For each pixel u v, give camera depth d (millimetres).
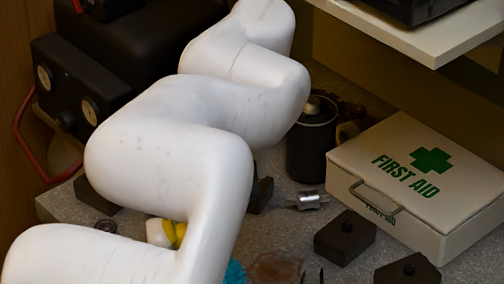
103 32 1832
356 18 1217
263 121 1041
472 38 1178
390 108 1807
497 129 1636
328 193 1629
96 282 834
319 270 1494
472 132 1683
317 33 1890
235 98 1018
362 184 1550
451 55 1163
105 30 1829
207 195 853
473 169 1555
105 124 903
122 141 884
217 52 1119
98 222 1568
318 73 1894
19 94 2137
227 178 865
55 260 846
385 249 1526
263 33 1157
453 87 1676
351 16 1222
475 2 1238
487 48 1592
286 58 1128
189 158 868
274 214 1591
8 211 2265
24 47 2090
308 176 1628
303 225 1571
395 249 1526
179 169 868
